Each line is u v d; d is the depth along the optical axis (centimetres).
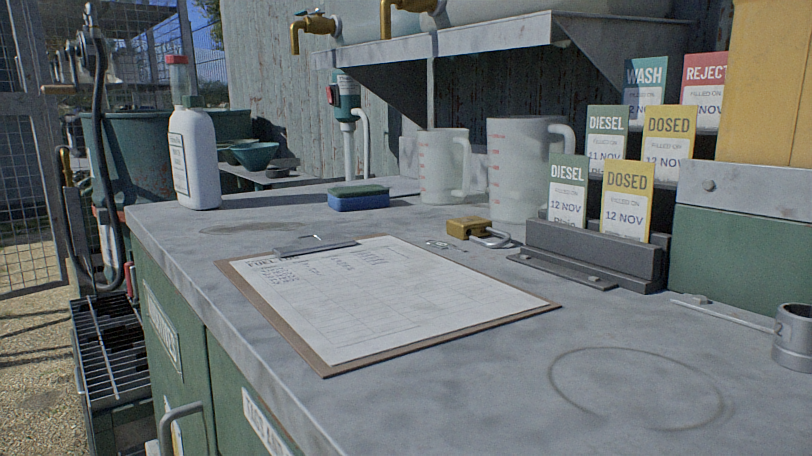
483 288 52.2
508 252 65.3
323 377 36.9
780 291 43.9
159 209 94.7
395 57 84.0
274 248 64.7
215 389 56.7
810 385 35.5
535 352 40.3
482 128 110.7
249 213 90.1
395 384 36.2
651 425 31.5
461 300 49.3
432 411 33.1
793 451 29.3
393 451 29.5
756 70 44.1
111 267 195.4
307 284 54.3
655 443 29.9
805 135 42.0
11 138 483.4
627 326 44.4
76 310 157.9
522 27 61.9
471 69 112.9
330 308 48.1
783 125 43.1
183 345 68.2
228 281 57.1
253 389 44.5
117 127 178.1
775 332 38.2
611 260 54.3
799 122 42.2
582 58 88.9
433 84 124.4
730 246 46.5
